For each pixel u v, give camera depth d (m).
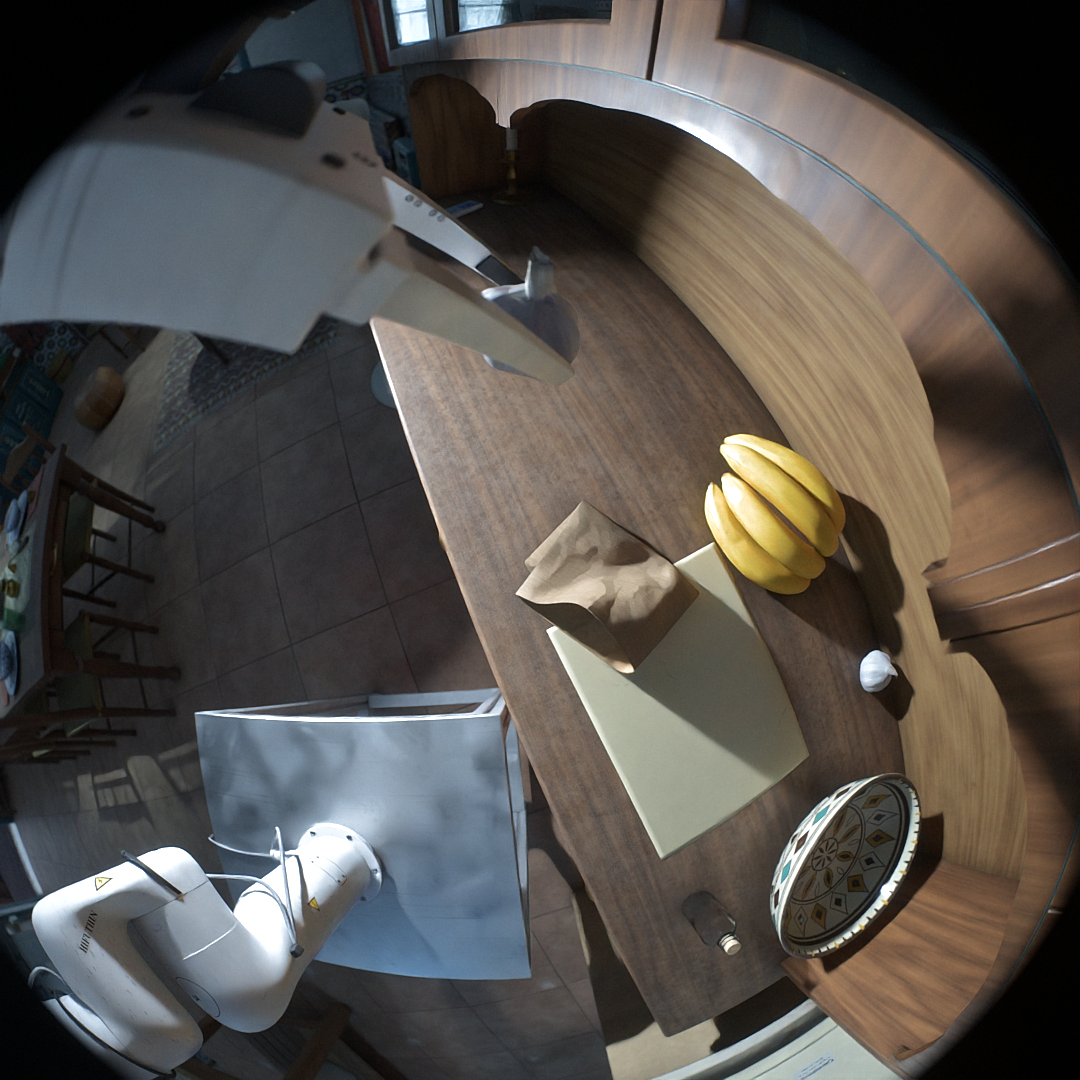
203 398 1.510
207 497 1.384
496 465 0.422
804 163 0.057
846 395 0.307
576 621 0.384
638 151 0.332
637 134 0.303
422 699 1.083
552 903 1.060
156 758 1.134
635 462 0.423
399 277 0.076
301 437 1.430
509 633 0.384
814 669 0.371
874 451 0.301
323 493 1.371
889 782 0.272
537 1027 0.900
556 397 0.442
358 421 1.438
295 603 1.283
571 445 0.427
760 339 0.390
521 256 0.510
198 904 0.154
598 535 0.389
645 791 0.349
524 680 0.375
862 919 0.226
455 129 0.407
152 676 1.050
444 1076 0.780
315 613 1.276
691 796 0.346
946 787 0.248
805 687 0.367
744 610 0.387
